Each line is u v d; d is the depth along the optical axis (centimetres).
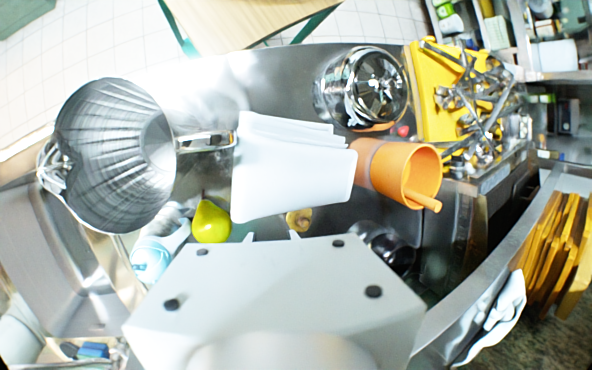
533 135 90.1
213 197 37.8
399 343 5.0
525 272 30.3
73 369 18.2
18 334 18.1
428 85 46.9
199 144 16.0
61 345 27.1
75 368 18.8
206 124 35.3
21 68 59.1
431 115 48.6
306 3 42.2
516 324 30.7
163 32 94.3
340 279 7.1
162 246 27.8
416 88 48.2
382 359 5.0
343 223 47.4
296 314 5.5
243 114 24.3
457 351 24.7
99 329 34.9
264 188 27.6
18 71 58.3
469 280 23.8
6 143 62.3
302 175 31.8
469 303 20.2
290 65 38.0
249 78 36.2
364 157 46.2
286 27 44.1
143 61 94.0
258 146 25.5
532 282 28.5
